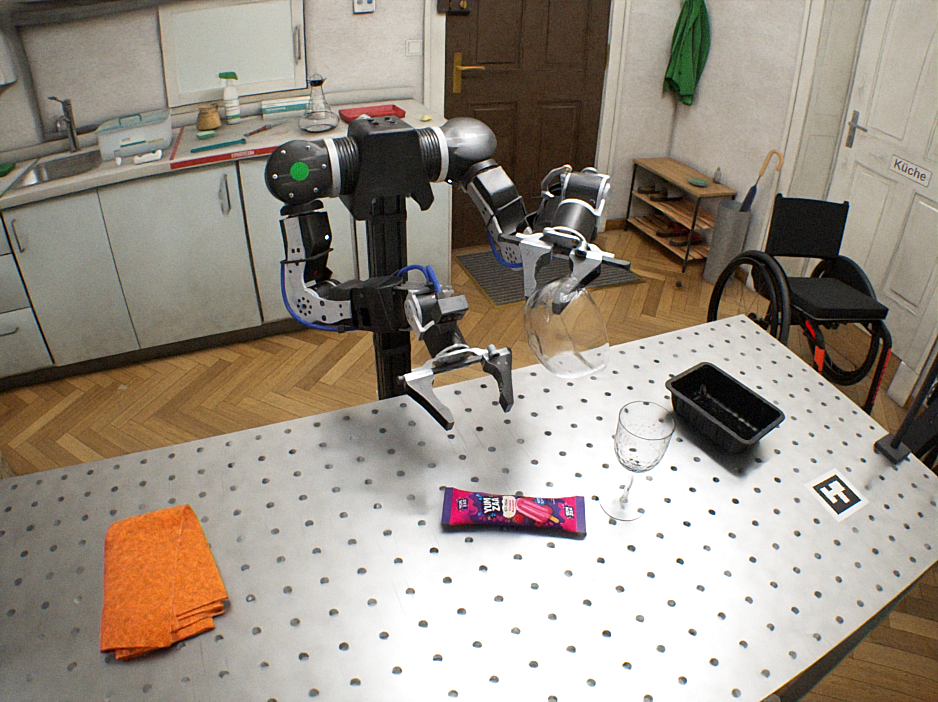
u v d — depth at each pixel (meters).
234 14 2.207
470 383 1.046
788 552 0.734
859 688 1.227
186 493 0.794
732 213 2.889
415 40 2.612
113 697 0.518
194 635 0.605
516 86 2.947
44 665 0.534
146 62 2.168
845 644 1.011
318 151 0.888
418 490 0.833
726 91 2.962
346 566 0.716
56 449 1.873
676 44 3.008
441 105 2.839
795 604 0.660
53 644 0.557
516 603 0.681
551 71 2.976
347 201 0.960
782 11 2.416
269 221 2.222
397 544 0.751
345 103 2.643
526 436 0.936
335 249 2.404
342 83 2.603
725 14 2.781
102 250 1.984
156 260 2.106
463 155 0.979
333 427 0.936
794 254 2.239
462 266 3.188
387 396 1.222
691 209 3.346
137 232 2.013
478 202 1.006
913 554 0.707
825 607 0.651
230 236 2.188
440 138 0.966
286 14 2.302
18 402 2.069
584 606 0.678
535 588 0.713
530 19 2.761
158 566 0.651
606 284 3.075
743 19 2.674
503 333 2.654
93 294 2.055
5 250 1.793
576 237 0.729
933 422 1.208
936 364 0.784
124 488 0.787
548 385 1.048
